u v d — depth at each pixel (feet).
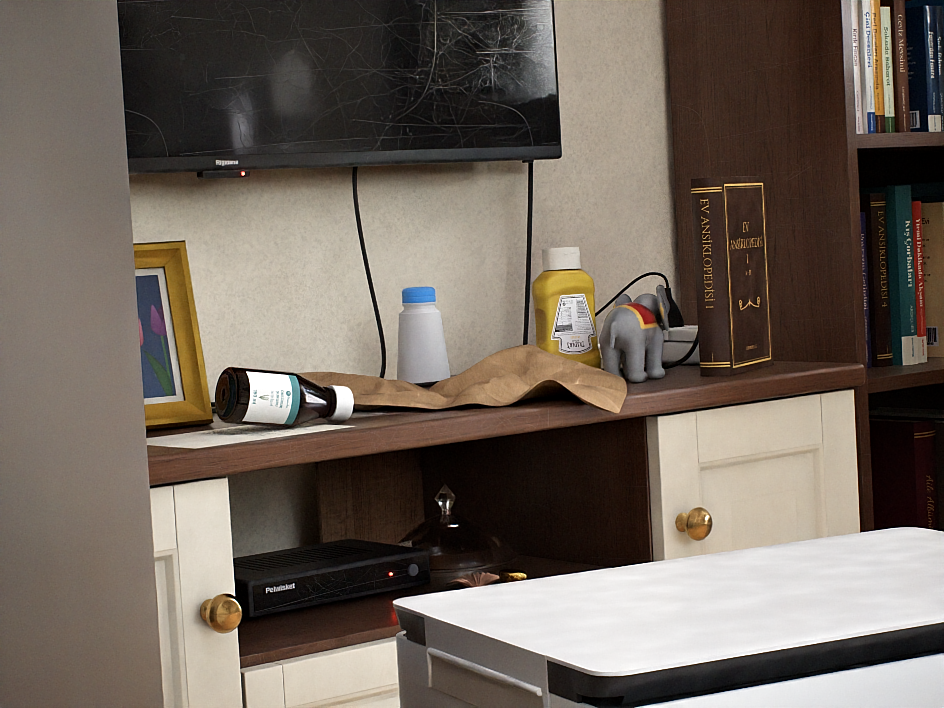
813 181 8.489
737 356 7.438
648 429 7.062
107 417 2.575
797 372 7.414
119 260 2.578
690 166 9.025
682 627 3.552
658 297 7.426
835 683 3.416
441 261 8.386
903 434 9.065
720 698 3.320
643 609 3.732
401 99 7.870
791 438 7.432
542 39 8.297
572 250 7.552
